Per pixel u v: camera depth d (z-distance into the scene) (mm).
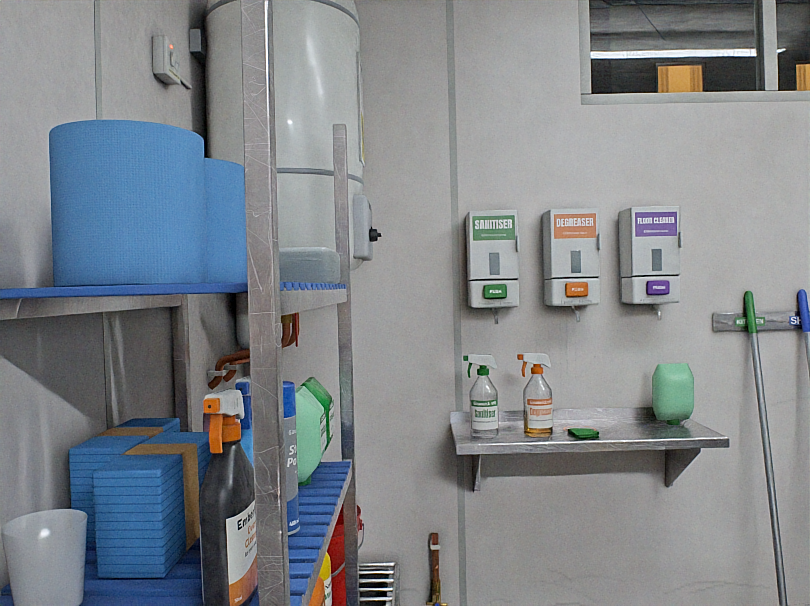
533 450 1852
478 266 2011
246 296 1987
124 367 1273
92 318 1150
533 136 2126
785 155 2112
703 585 2155
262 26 693
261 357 703
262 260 700
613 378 2142
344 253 1506
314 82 1642
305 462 1256
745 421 2138
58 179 773
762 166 2115
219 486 765
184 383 1521
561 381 2145
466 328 2146
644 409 2140
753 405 2136
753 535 2147
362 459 2164
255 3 693
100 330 1179
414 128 2132
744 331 2130
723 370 2135
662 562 2155
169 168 790
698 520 2149
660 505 2150
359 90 1785
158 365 1444
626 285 2065
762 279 2124
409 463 2162
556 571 2163
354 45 1766
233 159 1640
